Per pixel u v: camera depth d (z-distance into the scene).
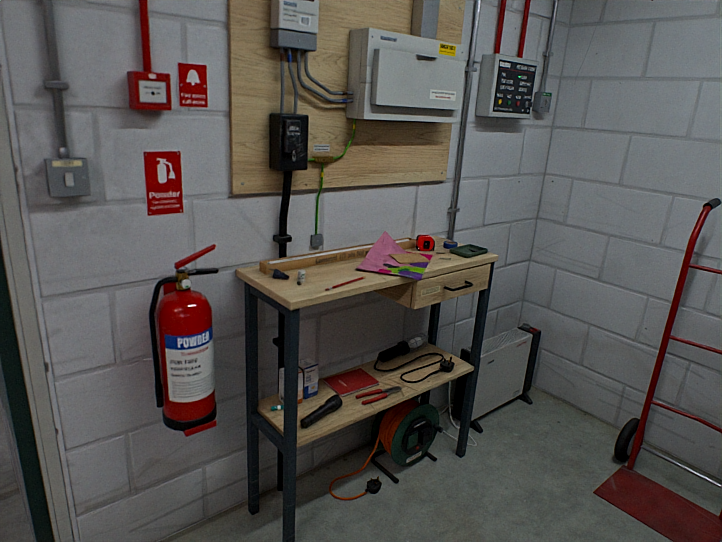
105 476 1.461
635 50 2.093
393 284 1.543
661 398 2.235
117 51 1.178
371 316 1.990
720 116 1.901
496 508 1.875
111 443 1.445
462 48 1.740
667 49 2.001
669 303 2.152
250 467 1.713
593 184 2.323
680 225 2.069
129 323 1.381
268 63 1.405
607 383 2.421
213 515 1.764
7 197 1.121
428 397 2.264
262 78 1.406
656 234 2.147
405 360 2.014
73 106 1.154
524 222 2.507
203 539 1.664
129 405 1.447
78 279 1.265
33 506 1.448
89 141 1.194
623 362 2.344
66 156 1.147
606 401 2.438
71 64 1.127
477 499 1.914
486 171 2.199
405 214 1.951
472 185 2.163
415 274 1.590
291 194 1.597
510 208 2.394
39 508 1.461
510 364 2.405
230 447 1.726
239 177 1.447
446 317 2.312
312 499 1.866
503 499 1.922
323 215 1.703
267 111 1.444
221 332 1.576
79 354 1.318
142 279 1.369
